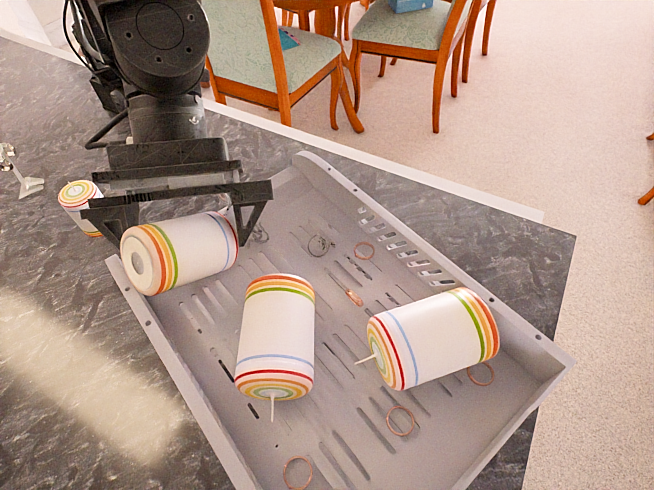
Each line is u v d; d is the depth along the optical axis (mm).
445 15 1847
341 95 2114
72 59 962
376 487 251
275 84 1552
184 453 434
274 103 1626
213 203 658
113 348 510
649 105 2176
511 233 600
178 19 235
